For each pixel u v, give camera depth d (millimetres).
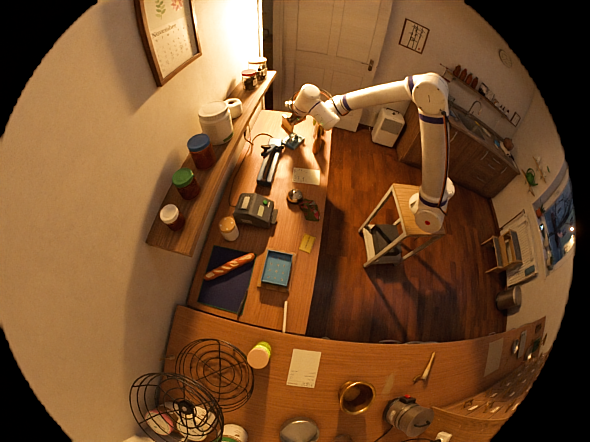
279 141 1142
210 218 1010
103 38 142
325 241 1838
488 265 1719
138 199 473
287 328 815
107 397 299
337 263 1757
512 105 952
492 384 476
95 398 247
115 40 179
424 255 1787
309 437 519
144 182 483
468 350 627
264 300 862
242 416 569
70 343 230
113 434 234
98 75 201
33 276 156
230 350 684
